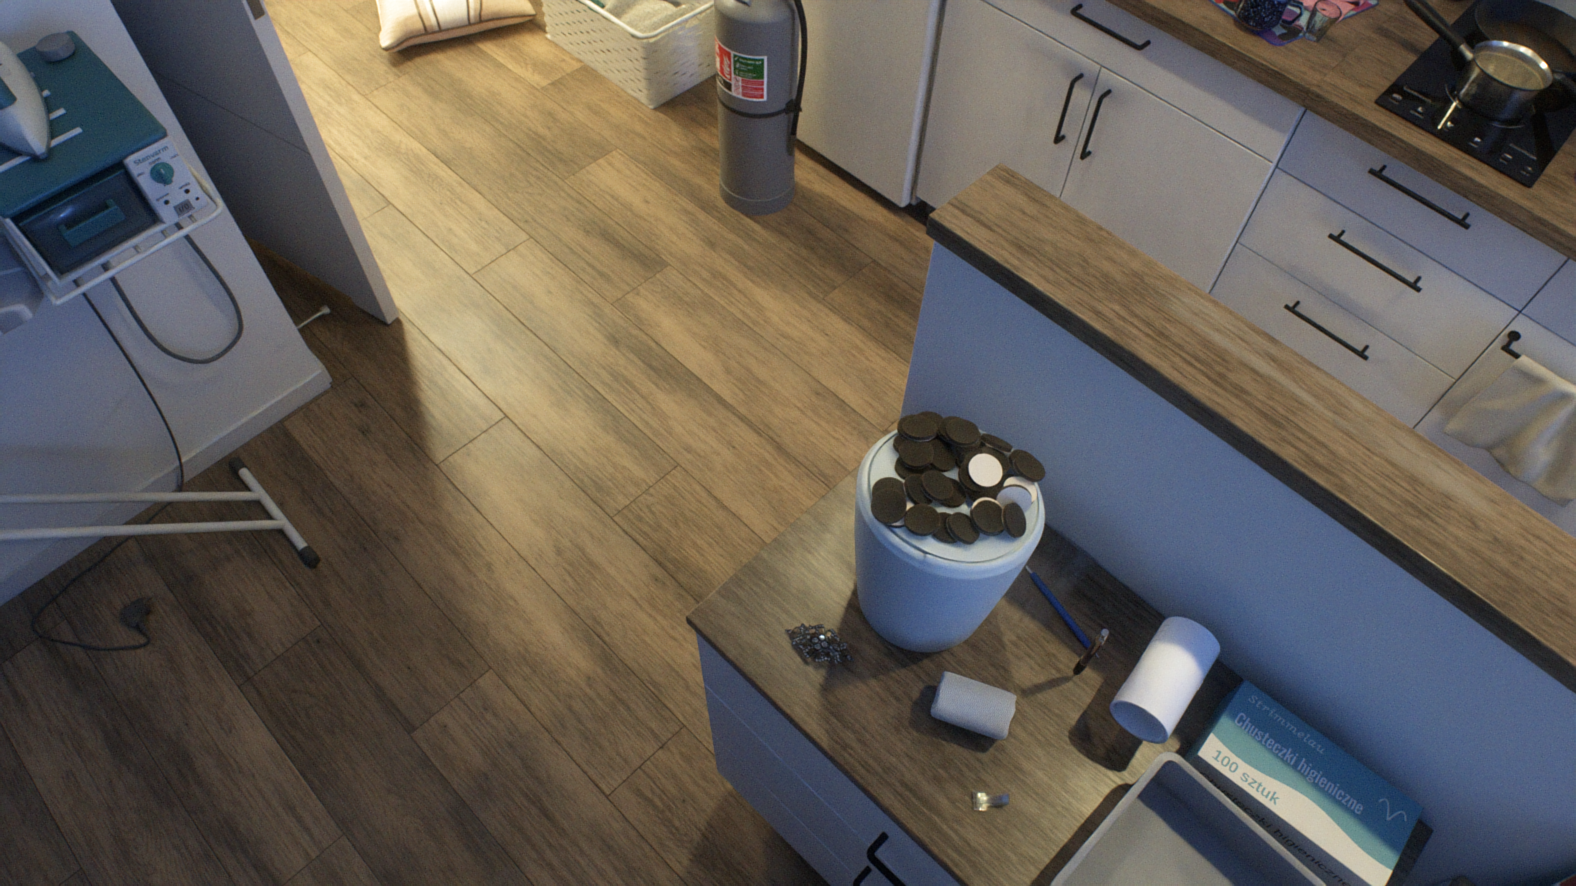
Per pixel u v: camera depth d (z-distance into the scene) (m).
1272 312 2.043
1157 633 1.109
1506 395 1.707
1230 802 1.009
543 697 1.937
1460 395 1.834
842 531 1.256
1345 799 1.018
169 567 2.054
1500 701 0.896
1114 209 2.160
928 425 1.029
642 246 2.616
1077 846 1.052
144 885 1.705
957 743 1.112
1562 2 1.790
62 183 1.233
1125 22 1.857
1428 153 1.573
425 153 2.795
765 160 2.541
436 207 2.675
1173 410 0.989
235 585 2.038
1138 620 1.203
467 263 2.563
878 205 2.735
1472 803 1.005
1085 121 2.070
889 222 2.699
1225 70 1.769
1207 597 1.129
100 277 1.336
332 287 2.504
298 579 2.052
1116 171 2.092
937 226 1.077
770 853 1.792
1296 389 0.964
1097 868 1.037
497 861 1.763
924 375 1.277
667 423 2.307
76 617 1.981
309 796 1.809
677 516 2.173
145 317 1.866
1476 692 0.912
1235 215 1.943
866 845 1.273
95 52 1.514
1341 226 1.810
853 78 2.479
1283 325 2.042
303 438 2.247
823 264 2.603
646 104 2.934
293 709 1.899
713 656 1.236
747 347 2.440
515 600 2.048
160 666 1.933
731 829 1.813
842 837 1.347
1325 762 1.040
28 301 1.301
